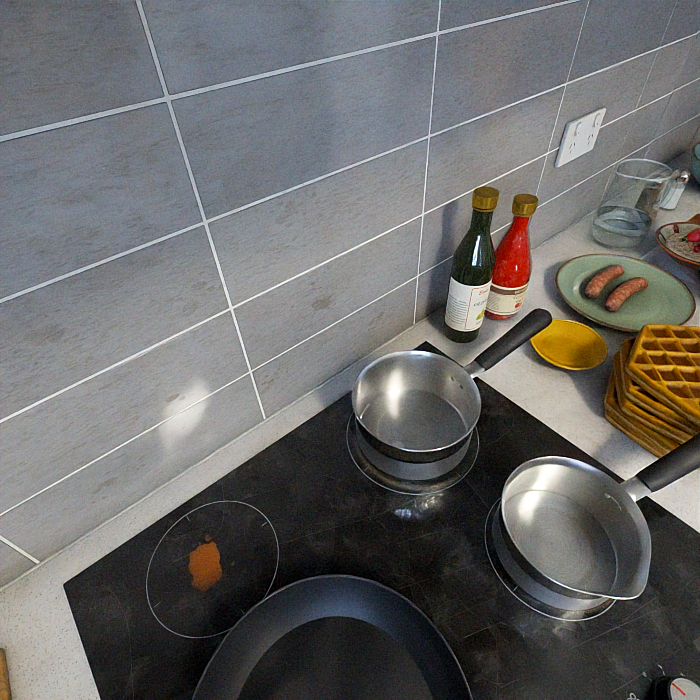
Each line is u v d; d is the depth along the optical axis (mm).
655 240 927
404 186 563
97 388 433
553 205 871
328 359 657
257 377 576
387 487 552
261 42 361
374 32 422
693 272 843
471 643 432
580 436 599
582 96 725
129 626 454
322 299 577
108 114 321
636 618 442
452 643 433
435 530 512
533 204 631
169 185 374
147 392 475
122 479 519
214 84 355
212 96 359
